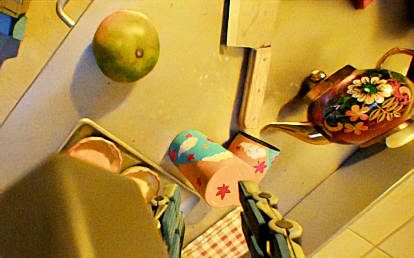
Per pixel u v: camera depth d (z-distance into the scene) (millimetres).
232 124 394
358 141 334
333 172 558
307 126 371
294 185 536
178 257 158
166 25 287
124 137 345
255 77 339
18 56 1015
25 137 302
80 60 278
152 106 334
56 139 316
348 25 367
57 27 1006
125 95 315
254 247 141
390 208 469
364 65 419
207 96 353
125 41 223
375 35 393
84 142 302
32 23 974
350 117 316
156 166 366
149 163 359
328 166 540
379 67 340
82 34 265
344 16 357
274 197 141
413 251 418
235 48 329
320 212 533
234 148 374
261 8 302
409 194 460
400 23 397
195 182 300
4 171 316
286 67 371
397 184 467
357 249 472
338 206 515
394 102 292
